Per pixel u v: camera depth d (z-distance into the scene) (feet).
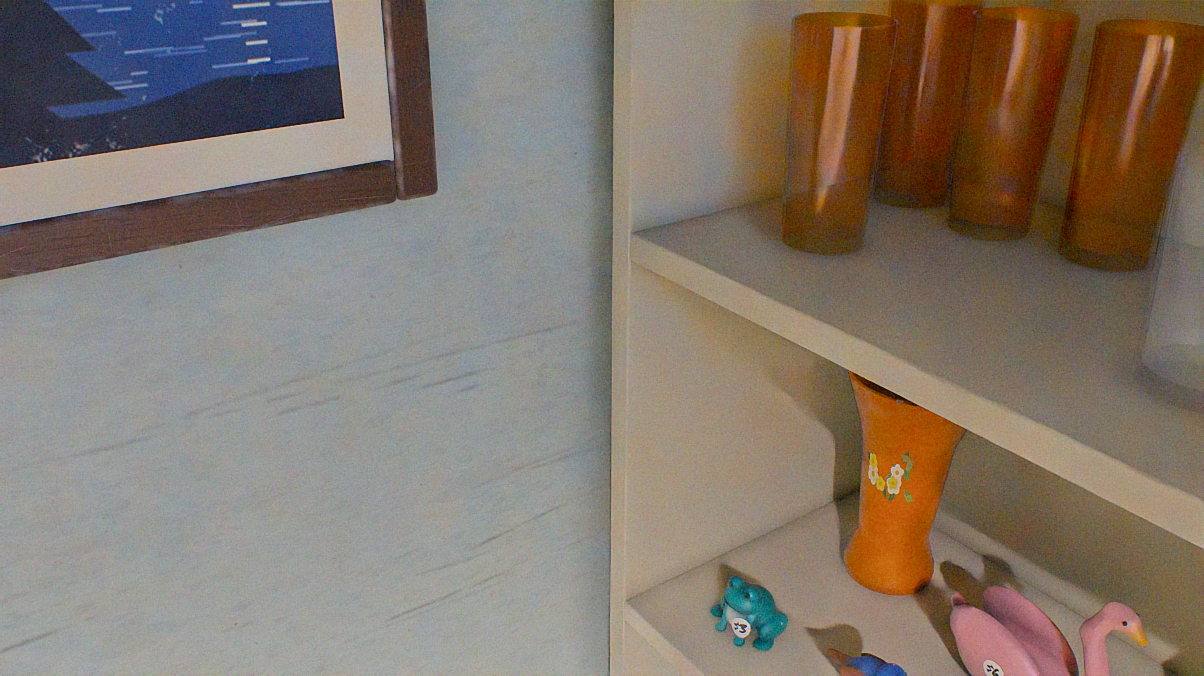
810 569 2.945
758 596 2.641
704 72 2.285
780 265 2.140
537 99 2.310
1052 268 2.123
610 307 2.679
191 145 1.836
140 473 2.084
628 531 2.724
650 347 2.511
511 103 2.274
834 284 2.044
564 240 2.506
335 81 1.946
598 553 3.019
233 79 1.833
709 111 2.337
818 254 2.199
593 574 3.041
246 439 2.198
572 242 2.523
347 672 2.615
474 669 2.891
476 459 2.603
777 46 2.386
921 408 2.501
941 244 2.256
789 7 2.363
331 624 2.525
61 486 1.997
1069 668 2.375
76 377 1.936
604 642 3.195
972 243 2.262
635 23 2.126
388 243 2.223
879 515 2.773
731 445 2.847
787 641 2.673
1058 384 1.652
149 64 1.741
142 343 1.987
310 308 2.171
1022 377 1.675
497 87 2.238
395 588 2.604
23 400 1.894
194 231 1.887
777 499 3.077
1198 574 2.445
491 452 2.624
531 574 2.883
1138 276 2.083
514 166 2.341
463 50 2.157
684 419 2.687
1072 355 1.749
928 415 2.512
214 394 2.115
